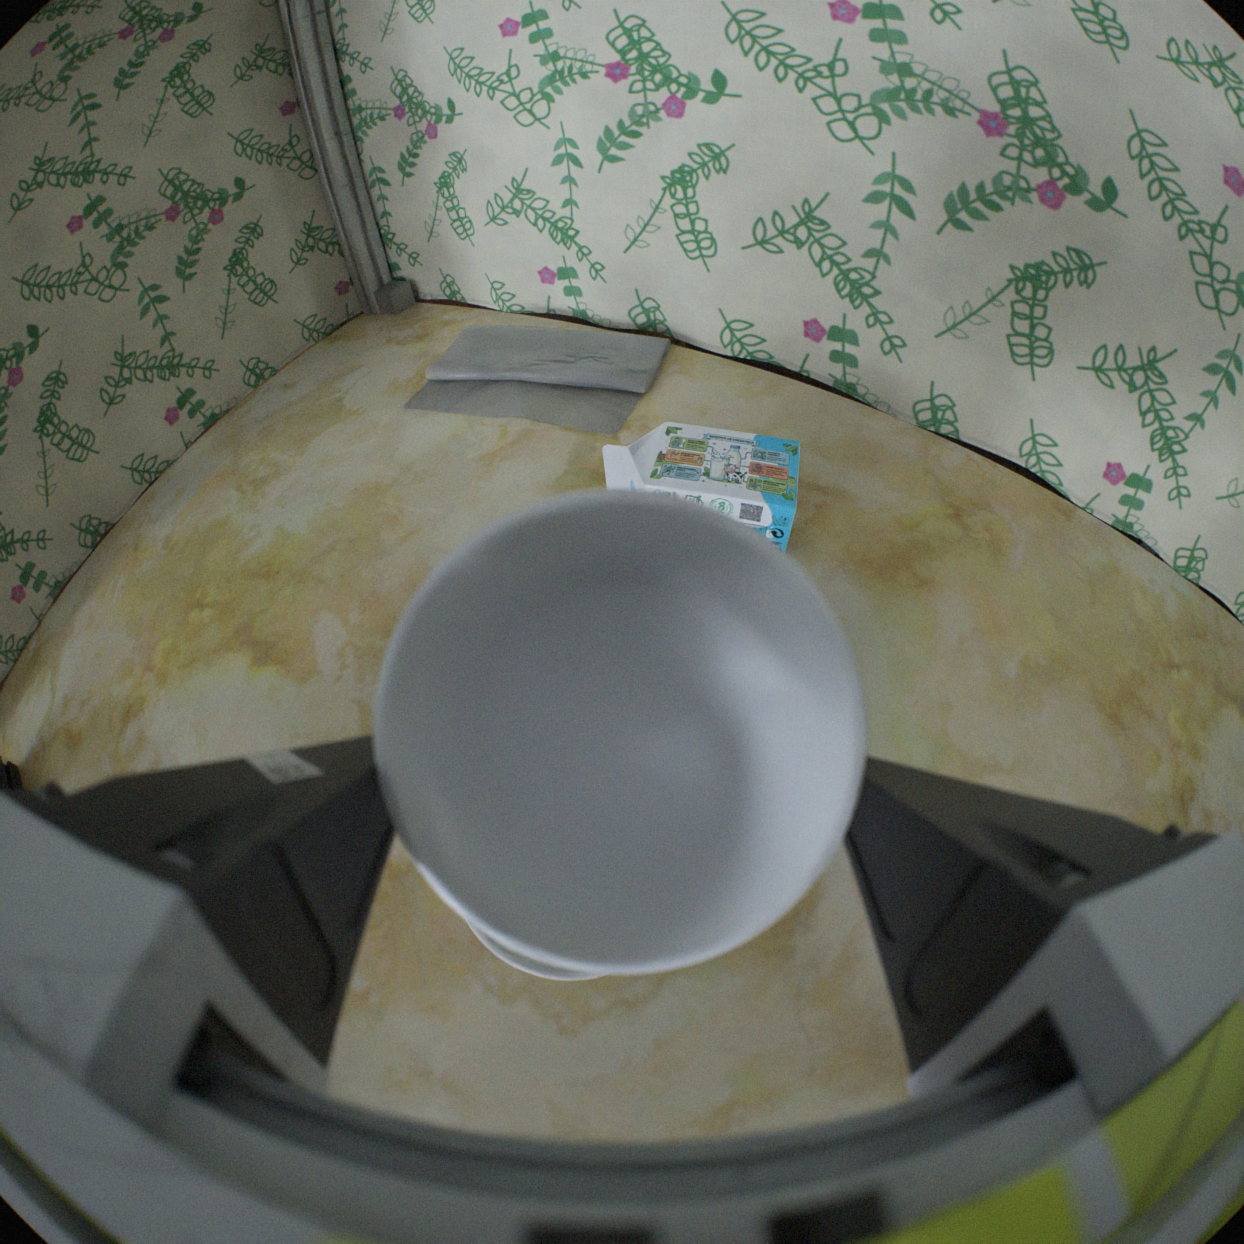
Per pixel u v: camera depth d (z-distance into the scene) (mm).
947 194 240
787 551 333
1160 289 181
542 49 272
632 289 465
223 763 61
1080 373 281
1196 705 241
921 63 168
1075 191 177
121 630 338
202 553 376
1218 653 259
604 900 81
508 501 372
